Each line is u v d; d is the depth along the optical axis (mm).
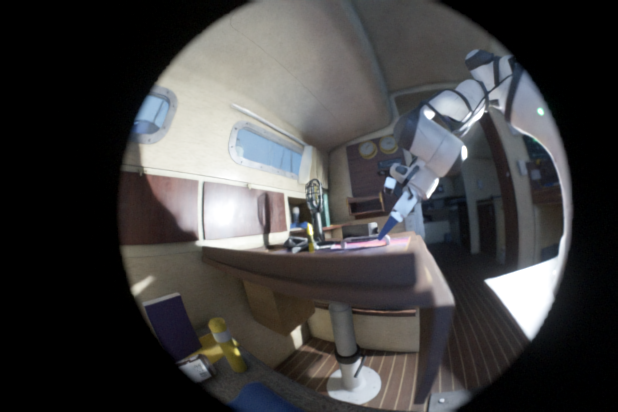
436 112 275
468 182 1895
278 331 441
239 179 613
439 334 112
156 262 222
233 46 262
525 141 616
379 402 286
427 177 343
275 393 135
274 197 801
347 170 1327
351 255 163
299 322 512
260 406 87
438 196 3322
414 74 908
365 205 1231
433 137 260
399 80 995
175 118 275
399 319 620
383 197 1102
